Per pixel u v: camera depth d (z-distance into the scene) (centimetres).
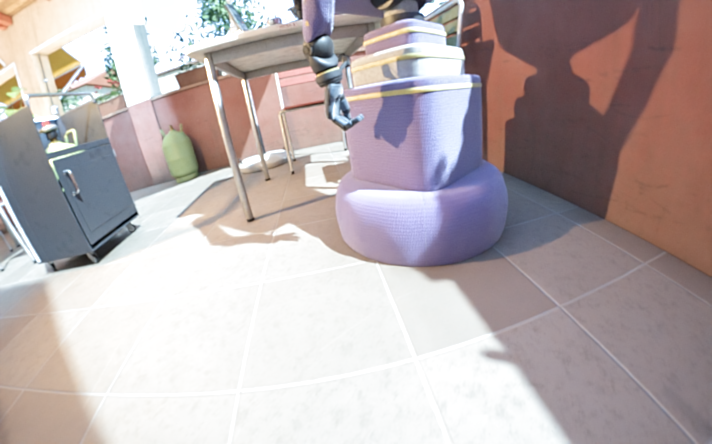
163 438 31.8
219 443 31.7
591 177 69.0
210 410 37.0
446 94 56.1
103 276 85.7
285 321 55.8
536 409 28.9
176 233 114.8
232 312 60.5
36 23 163.1
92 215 94.0
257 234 99.3
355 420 34.0
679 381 22.6
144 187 260.7
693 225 38.6
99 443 29.3
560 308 43.7
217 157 261.8
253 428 34.0
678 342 27.6
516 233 70.6
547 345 37.6
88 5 172.5
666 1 31.4
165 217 141.6
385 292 59.7
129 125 231.5
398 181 68.3
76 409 34.7
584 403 27.0
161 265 87.7
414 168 62.7
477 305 50.4
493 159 123.5
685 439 16.3
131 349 50.5
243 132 255.8
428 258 64.0
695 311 30.4
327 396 38.4
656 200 48.0
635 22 40.7
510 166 111.4
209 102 238.2
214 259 86.3
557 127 78.8
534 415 28.3
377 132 67.2
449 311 50.7
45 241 85.5
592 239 59.5
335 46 124.8
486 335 43.3
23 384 38.0
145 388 40.8
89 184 94.3
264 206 127.2
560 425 25.7
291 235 94.0
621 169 57.4
